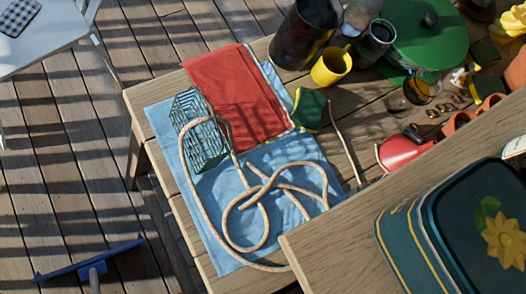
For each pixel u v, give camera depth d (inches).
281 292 30.98
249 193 32.61
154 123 36.40
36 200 65.12
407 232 13.44
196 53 79.44
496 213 12.22
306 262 15.05
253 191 32.65
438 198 12.59
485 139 17.49
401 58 37.69
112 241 62.07
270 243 31.11
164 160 34.75
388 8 37.95
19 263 59.92
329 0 34.96
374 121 36.44
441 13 37.75
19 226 63.49
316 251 15.26
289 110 37.06
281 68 38.98
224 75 38.65
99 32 81.73
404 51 35.53
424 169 16.87
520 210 12.24
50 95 74.65
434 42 36.03
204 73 38.75
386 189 16.48
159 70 77.54
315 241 15.47
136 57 78.85
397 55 37.84
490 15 42.45
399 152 33.24
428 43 35.98
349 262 14.97
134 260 60.60
